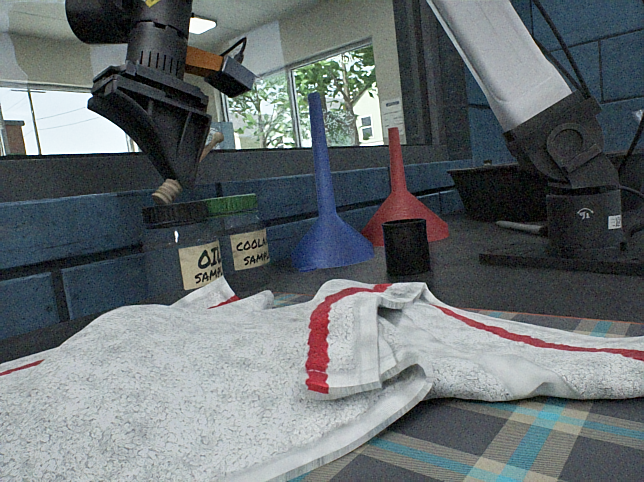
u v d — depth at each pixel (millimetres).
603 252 418
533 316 316
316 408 199
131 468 163
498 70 424
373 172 876
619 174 422
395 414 190
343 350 209
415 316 288
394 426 199
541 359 213
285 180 698
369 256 610
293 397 204
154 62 464
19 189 494
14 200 490
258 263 503
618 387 194
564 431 181
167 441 175
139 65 442
